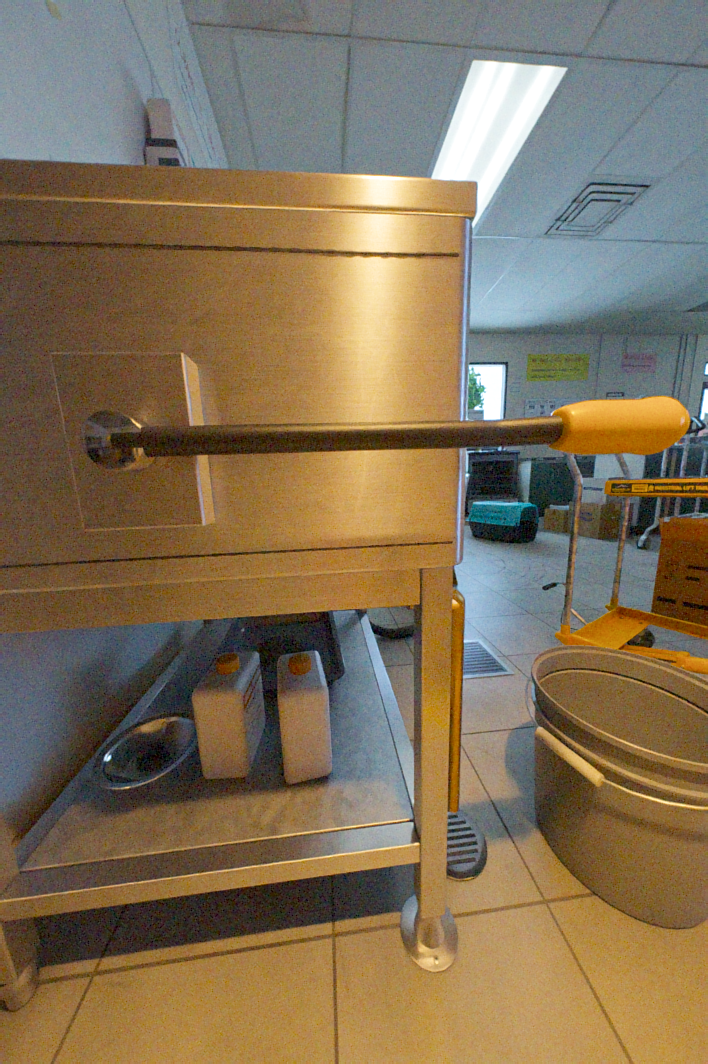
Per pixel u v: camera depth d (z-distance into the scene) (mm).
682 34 1598
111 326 264
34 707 550
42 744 561
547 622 1417
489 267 3308
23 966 397
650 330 4913
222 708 484
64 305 259
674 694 575
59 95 680
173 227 256
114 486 259
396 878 522
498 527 3227
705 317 4562
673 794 398
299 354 282
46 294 256
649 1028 372
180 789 499
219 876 391
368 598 345
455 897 495
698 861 419
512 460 4531
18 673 525
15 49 580
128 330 266
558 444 253
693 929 451
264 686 692
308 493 304
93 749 684
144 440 232
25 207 245
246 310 272
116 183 248
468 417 5058
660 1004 389
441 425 251
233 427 239
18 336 259
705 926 454
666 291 3871
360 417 296
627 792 417
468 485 4409
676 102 1891
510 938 449
